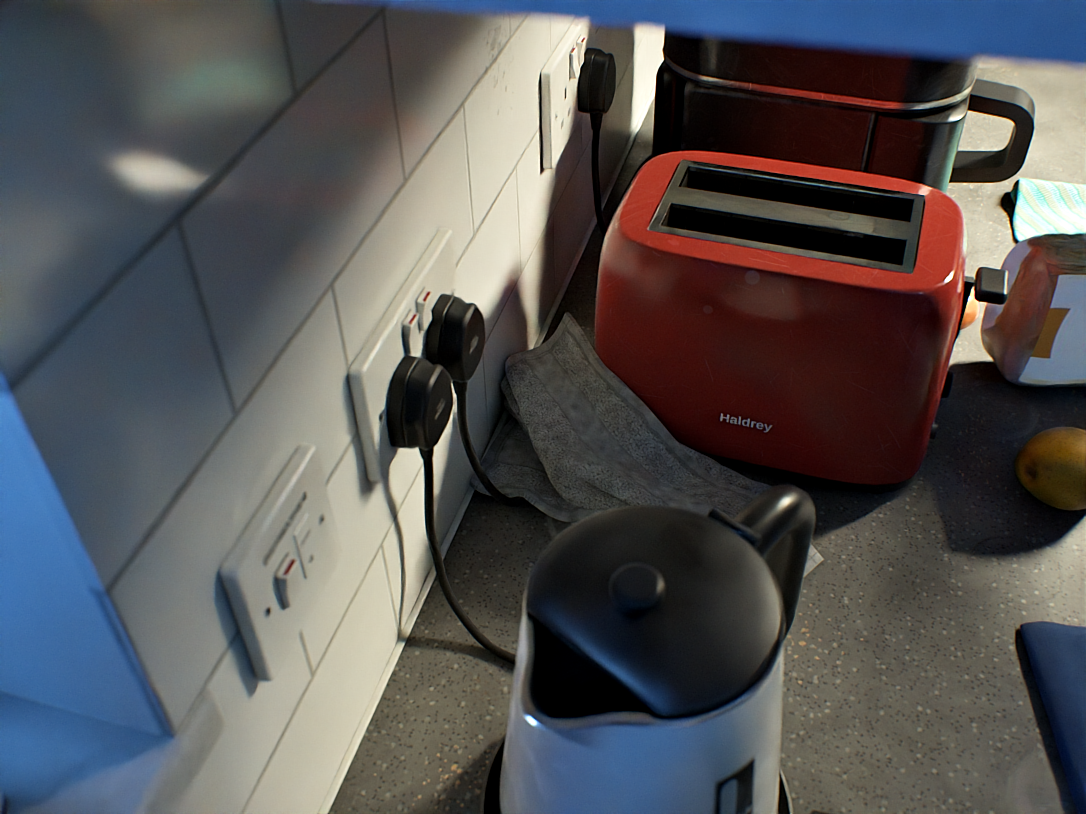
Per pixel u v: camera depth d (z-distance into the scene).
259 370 0.478
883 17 0.231
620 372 0.823
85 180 0.344
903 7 0.228
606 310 0.799
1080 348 0.860
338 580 0.611
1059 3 0.219
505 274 0.837
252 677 0.525
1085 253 0.830
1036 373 0.882
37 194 0.324
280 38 0.446
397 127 0.581
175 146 0.388
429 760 0.670
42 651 0.441
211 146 0.411
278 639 0.524
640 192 0.801
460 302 0.661
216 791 0.508
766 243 0.745
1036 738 0.670
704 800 0.487
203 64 0.396
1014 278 0.896
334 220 0.526
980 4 0.224
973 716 0.683
